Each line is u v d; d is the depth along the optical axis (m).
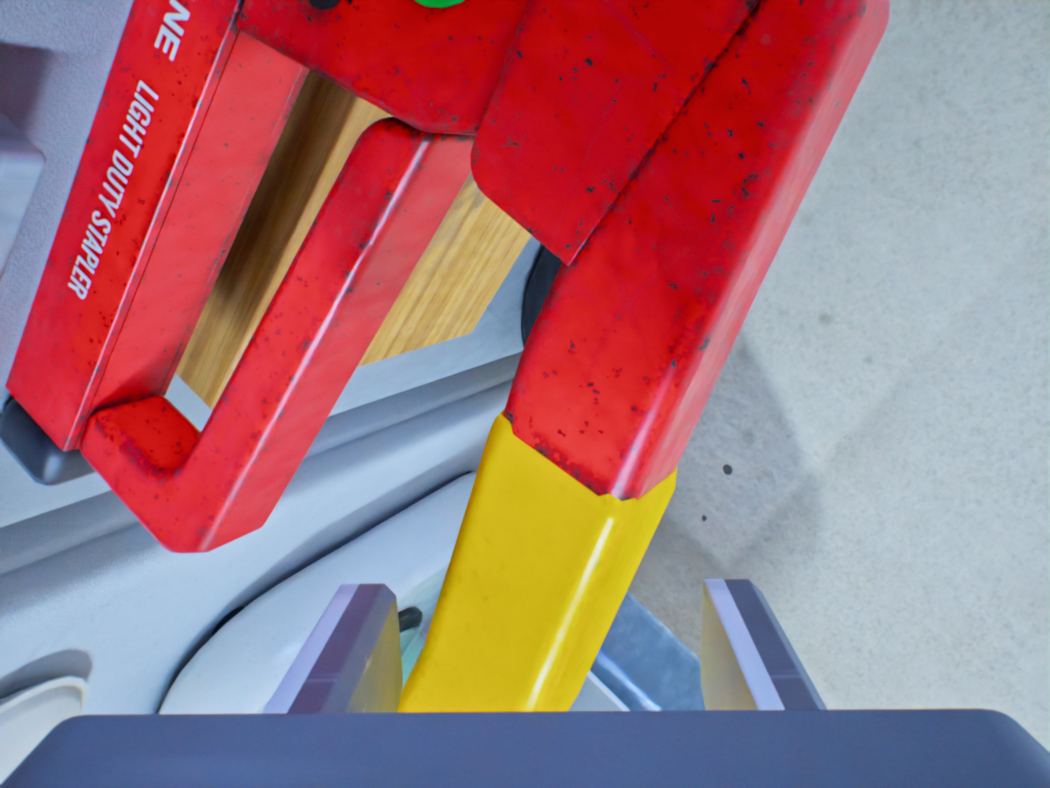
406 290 0.322
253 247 0.258
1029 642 0.628
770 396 0.676
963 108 0.583
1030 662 0.630
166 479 0.216
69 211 0.209
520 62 0.147
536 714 0.093
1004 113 0.574
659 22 0.136
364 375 0.394
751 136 0.135
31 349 0.226
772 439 0.682
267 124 0.203
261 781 0.085
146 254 0.202
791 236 0.647
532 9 0.145
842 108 0.145
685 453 0.716
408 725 0.092
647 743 0.088
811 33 0.128
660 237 0.144
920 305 0.617
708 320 0.146
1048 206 0.572
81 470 0.242
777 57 0.131
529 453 0.163
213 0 0.177
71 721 0.094
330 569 0.488
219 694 0.442
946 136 0.591
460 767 0.086
